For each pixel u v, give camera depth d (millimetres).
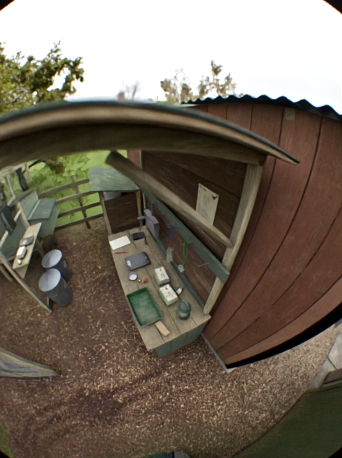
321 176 313
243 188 477
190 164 761
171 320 1019
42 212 1959
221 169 579
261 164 401
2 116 55
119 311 1867
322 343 1106
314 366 893
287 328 535
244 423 620
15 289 1843
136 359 1373
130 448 430
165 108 128
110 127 195
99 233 3197
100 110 107
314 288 403
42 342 1293
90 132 186
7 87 660
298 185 405
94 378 1108
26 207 1759
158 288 1241
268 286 641
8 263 1054
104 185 1751
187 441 541
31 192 1995
